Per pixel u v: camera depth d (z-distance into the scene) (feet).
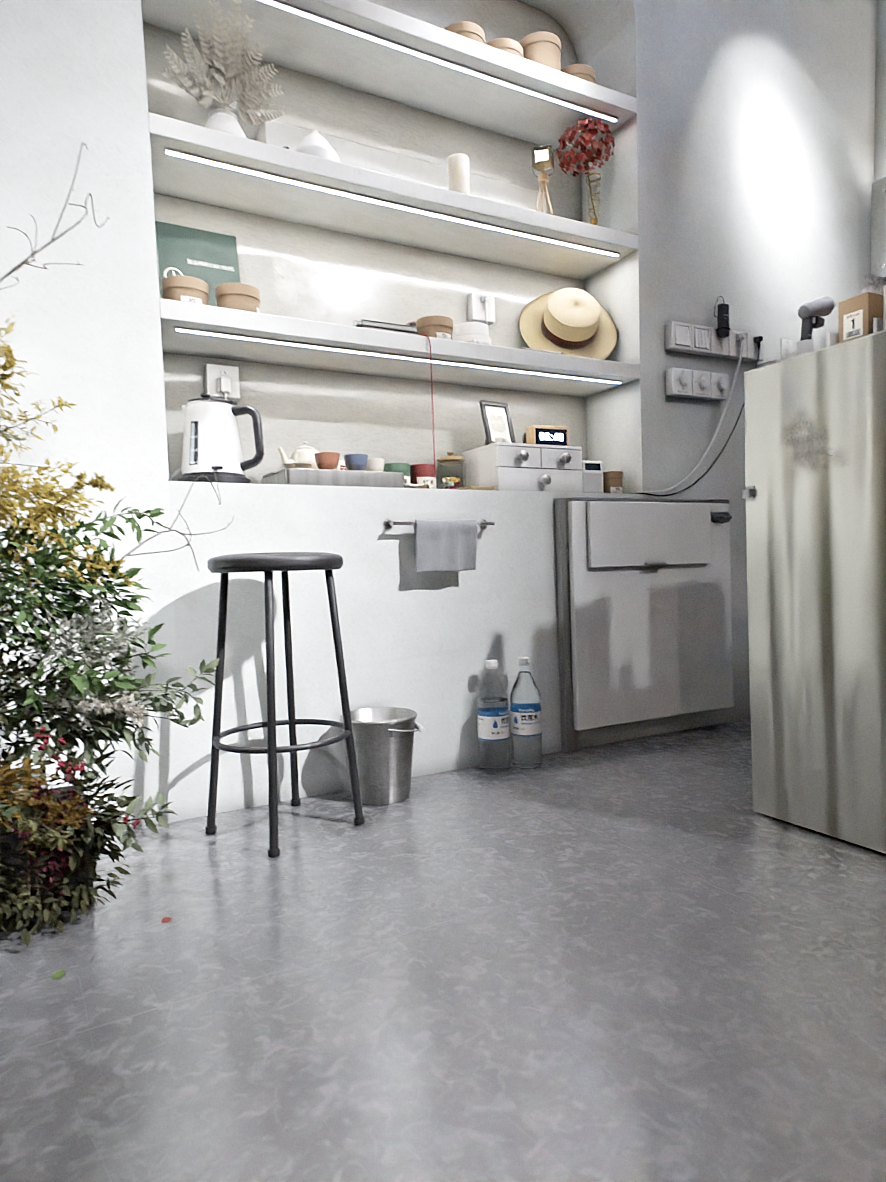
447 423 8.001
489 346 7.187
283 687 6.261
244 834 5.509
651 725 8.232
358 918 4.122
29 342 5.375
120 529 4.887
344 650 6.516
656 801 5.963
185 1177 2.437
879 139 9.873
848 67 9.656
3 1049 3.134
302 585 6.331
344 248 7.433
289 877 4.705
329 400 7.369
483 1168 2.421
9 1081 2.937
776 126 9.058
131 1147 2.572
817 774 5.161
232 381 6.806
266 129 6.742
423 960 3.664
